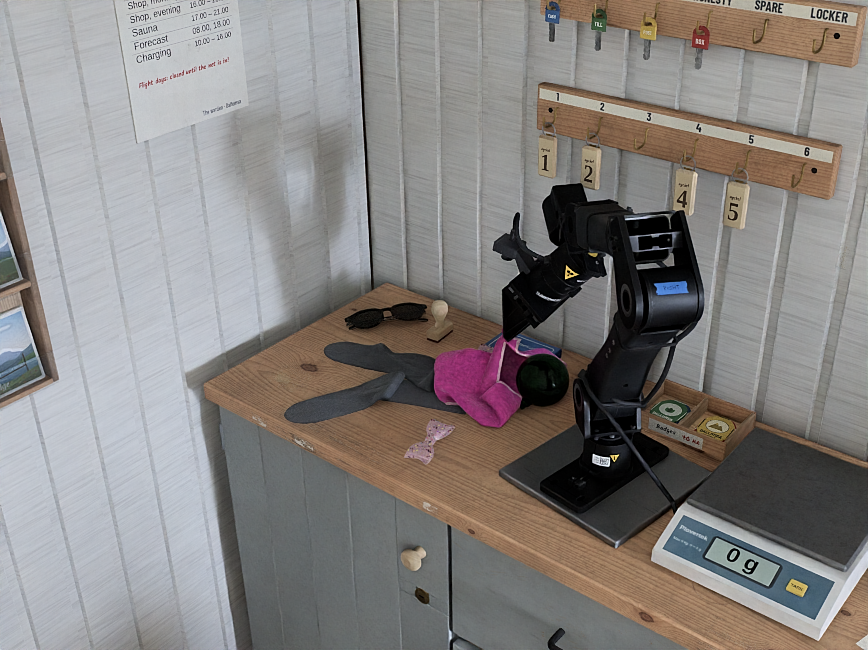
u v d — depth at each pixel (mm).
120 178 1514
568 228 1418
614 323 1261
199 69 1559
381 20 1754
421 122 1787
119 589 1758
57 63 1384
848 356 1457
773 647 1196
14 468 1523
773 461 1389
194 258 1667
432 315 1868
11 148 1369
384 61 1786
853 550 1241
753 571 1249
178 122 1558
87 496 1644
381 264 1992
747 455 1401
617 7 1444
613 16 1453
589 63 1534
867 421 1477
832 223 1396
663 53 1454
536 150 1657
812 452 1405
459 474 1477
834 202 1383
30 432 1534
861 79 1299
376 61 1797
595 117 1535
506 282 1808
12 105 1353
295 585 1796
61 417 1560
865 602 1254
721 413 1578
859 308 1419
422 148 1809
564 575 1319
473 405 1596
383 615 1658
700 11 1371
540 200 1691
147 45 1477
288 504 1707
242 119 1657
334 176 1861
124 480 1694
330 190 1864
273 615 1889
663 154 1488
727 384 1602
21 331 1437
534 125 1640
